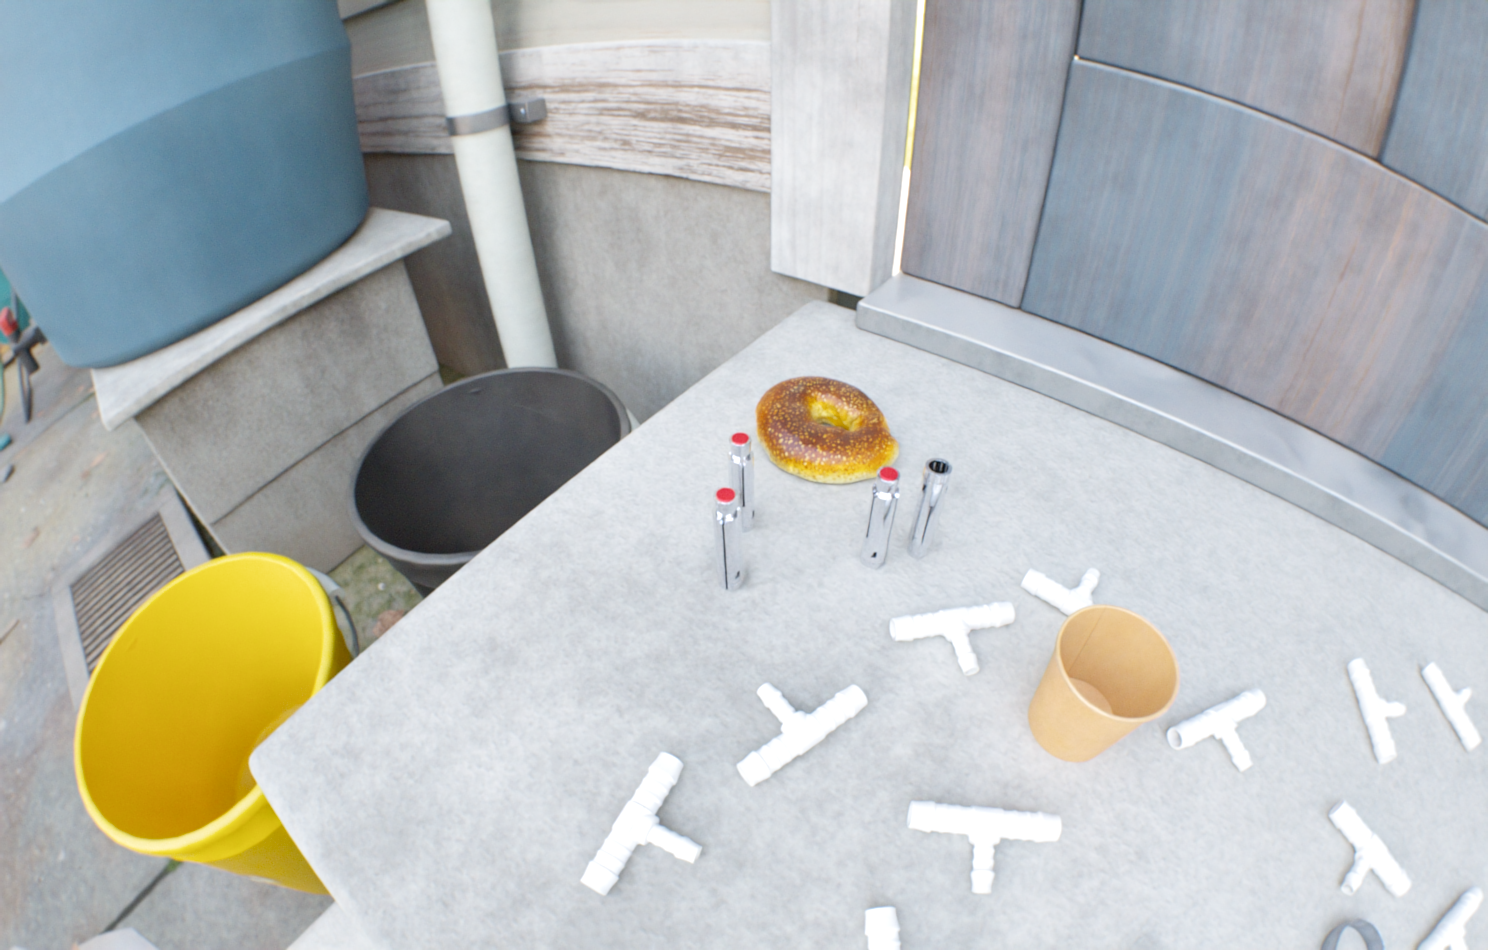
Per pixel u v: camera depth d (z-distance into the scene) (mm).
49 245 382
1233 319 414
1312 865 211
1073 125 407
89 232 402
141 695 440
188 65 386
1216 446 414
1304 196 323
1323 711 271
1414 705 260
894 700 303
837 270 565
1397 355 330
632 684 313
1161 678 249
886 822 259
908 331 533
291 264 617
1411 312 306
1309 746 258
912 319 526
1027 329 515
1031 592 342
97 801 315
